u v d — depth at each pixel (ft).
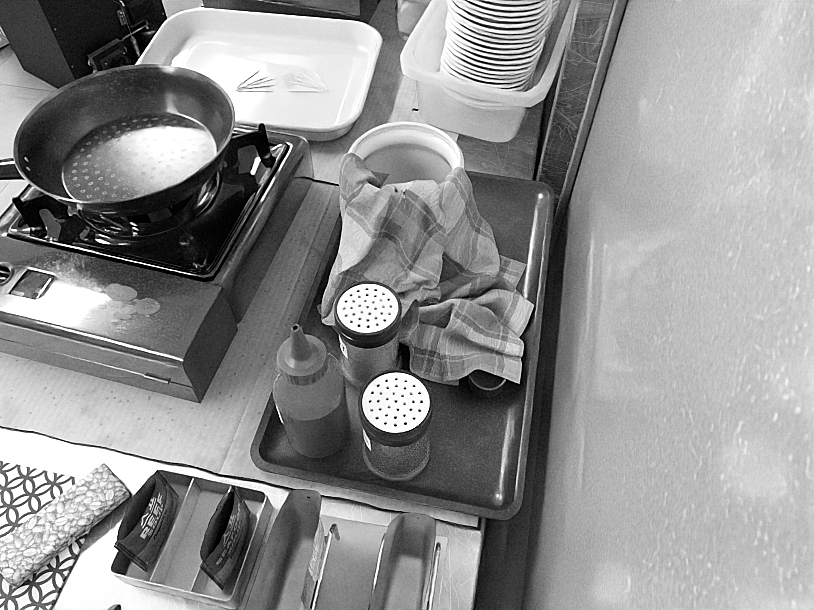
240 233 2.322
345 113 3.130
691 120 3.183
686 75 3.285
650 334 2.843
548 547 4.022
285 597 1.859
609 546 3.370
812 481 1.938
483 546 4.386
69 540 1.913
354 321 1.994
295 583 1.882
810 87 1.631
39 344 2.131
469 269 2.541
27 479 2.055
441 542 1.959
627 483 3.000
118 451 2.122
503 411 2.203
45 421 2.169
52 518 1.935
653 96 3.460
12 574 1.840
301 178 2.658
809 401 1.806
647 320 4.089
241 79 3.286
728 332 2.060
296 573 1.898
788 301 1.769
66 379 2.266
